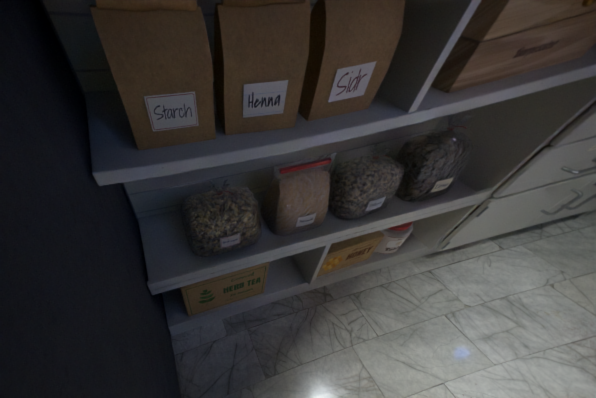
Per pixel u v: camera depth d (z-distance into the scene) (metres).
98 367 0.267
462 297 1.133
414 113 0.567
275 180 0.752
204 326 1.020
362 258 1.108
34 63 0.353
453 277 1.193
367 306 1.092
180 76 0.412
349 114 0.565
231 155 0.482
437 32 0.497
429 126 1.038
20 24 0.357
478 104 0.615
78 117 0.489
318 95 0.513
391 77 0.583
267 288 1.038
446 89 0.612
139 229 0.895
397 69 0.569
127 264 0.531
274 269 1.096
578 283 1.194
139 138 0.453
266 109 0.486
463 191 0.981
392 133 0.996
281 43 0.433
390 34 0.488
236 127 0.501
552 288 1.176
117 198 0.632
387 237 1.081
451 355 0.988
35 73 0.343
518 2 0.525
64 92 0.450
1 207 0.185
